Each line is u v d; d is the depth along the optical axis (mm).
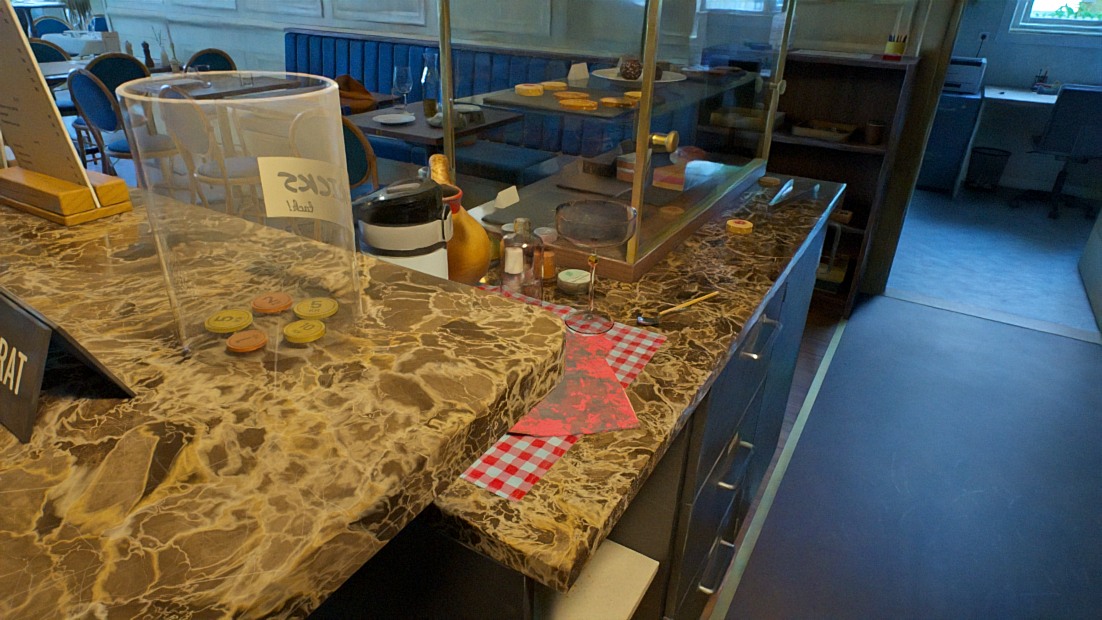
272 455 273
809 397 2425
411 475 272
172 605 208
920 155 2994
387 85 4186
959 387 2525
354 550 252
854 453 2145
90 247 465
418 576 655
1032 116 4937
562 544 561
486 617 621
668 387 784
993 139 5111
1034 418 2357
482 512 591
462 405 309
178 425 289
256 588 215
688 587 1214
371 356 346
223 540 232
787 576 1689
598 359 826
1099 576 1725
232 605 209
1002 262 3714
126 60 3927
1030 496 1990
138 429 286
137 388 313
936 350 2779
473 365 341
